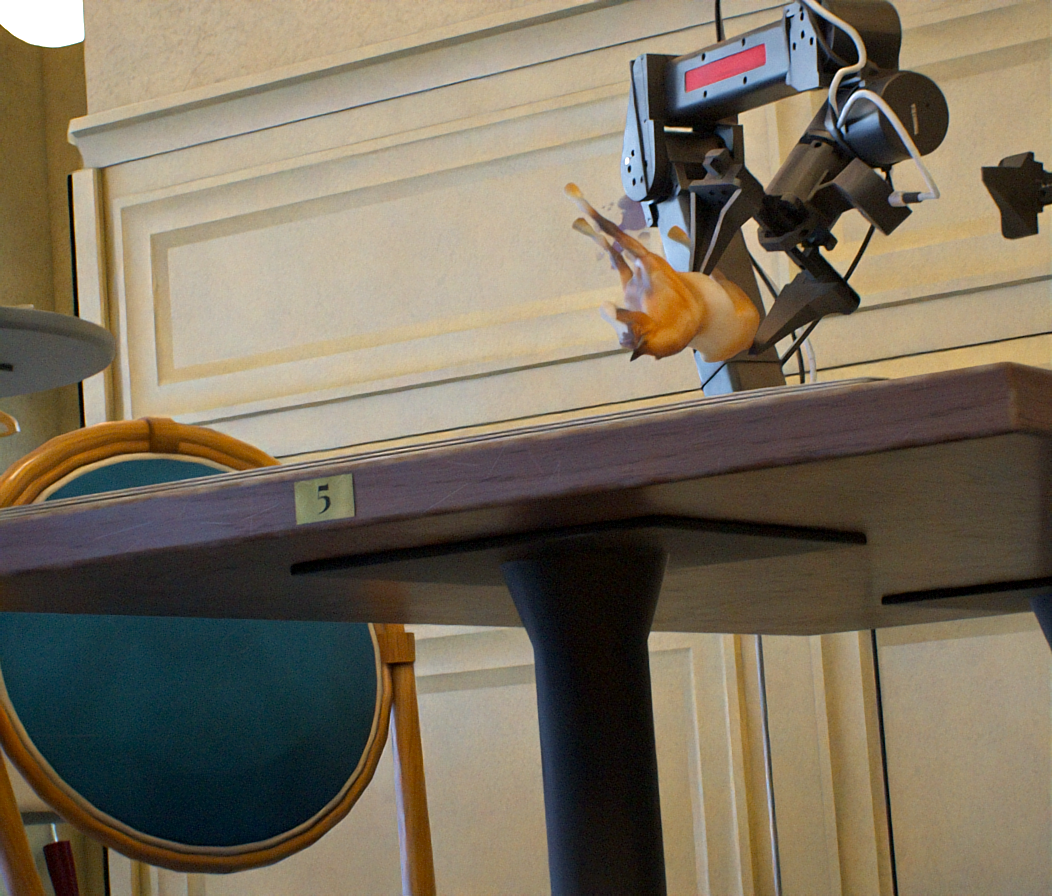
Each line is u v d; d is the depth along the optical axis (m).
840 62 2.215
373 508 1.398
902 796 2.995
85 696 2.035
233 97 3.500
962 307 2.989
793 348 2.445
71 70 7.477
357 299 3.411
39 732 2.012
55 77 7.505
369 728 2.214
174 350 3.556
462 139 3.335
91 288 3.607
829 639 3.042
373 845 3.348
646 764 1.562
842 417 1.266
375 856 3.346
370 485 1.400
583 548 1.525
